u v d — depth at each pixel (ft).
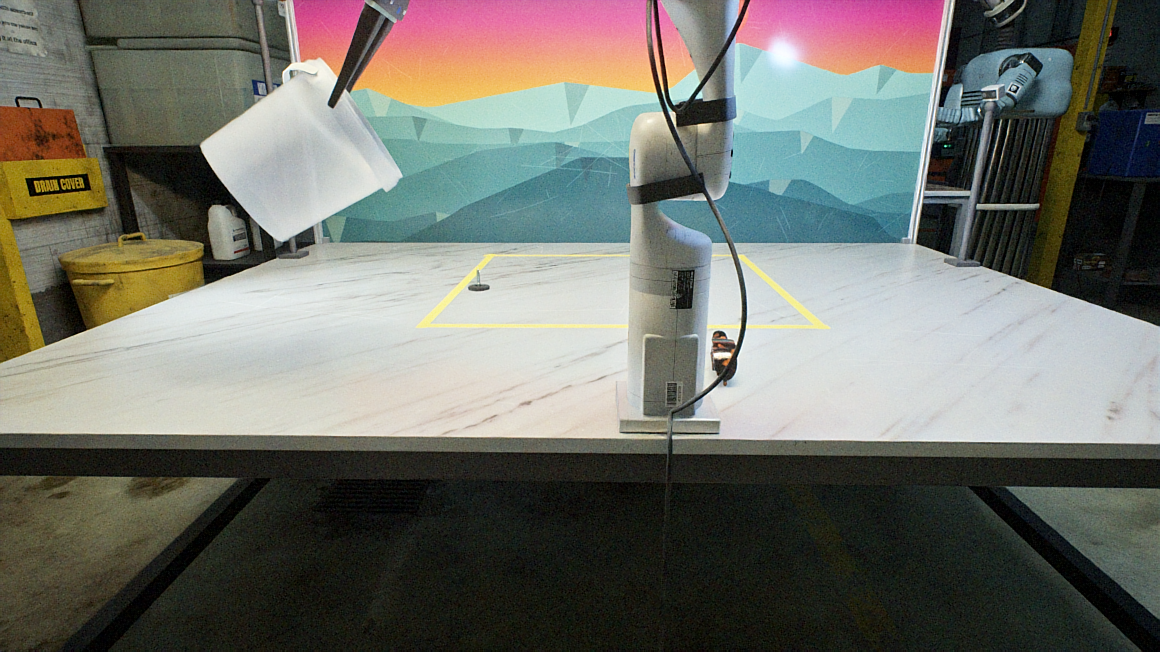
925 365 2.932
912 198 6.100
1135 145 11.592
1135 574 4.872
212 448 2.293
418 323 3.616
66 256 7.919
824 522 5.528
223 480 6.238
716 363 2.702
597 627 4.356
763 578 4.833
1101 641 4.231
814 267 5.109
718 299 4.123
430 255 5.679
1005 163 9.195
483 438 2.251
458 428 2.315
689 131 2.012
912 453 2.224
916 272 4.910
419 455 2.316
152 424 2.357
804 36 5.693
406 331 3.468
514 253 5.763
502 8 5.688
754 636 4.275
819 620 4.414
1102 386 2.683
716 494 5.963
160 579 3.859
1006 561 5.020
